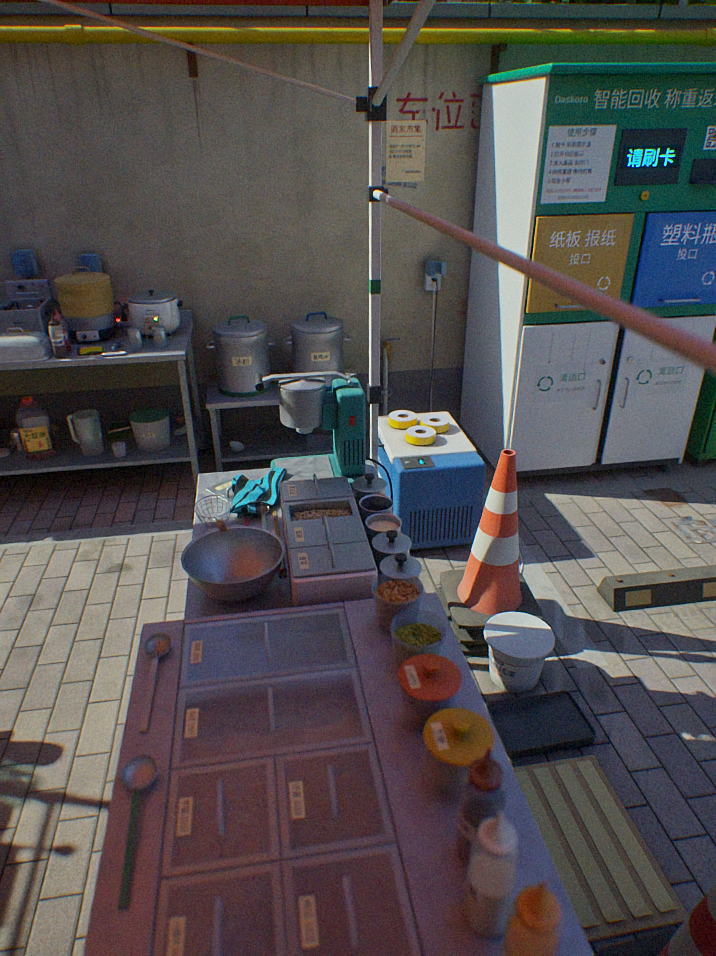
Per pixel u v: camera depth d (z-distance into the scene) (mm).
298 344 3576
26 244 3443
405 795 1013
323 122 3393
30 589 2890
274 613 1395
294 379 1878
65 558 3094
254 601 1524
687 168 2968
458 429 3239
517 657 2217
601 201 2977
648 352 3346
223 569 1606
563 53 3414
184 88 3233
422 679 1099
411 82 3370
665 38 3359
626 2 3357
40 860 1821
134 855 935
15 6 2960
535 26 3339
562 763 2062
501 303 3384
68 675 2434
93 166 3327
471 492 2971
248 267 3665
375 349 2098
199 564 1569
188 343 3400
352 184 3550
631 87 2777
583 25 3370
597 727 2198
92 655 2525
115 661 2495
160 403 3942
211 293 3699
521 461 3531
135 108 3240
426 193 3628
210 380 3857
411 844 944
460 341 4055
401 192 3606
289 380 1878
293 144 3418
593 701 2296
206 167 3406
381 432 3222
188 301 3700
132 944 833
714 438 3705
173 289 3658
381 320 3918
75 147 3277
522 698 2248
